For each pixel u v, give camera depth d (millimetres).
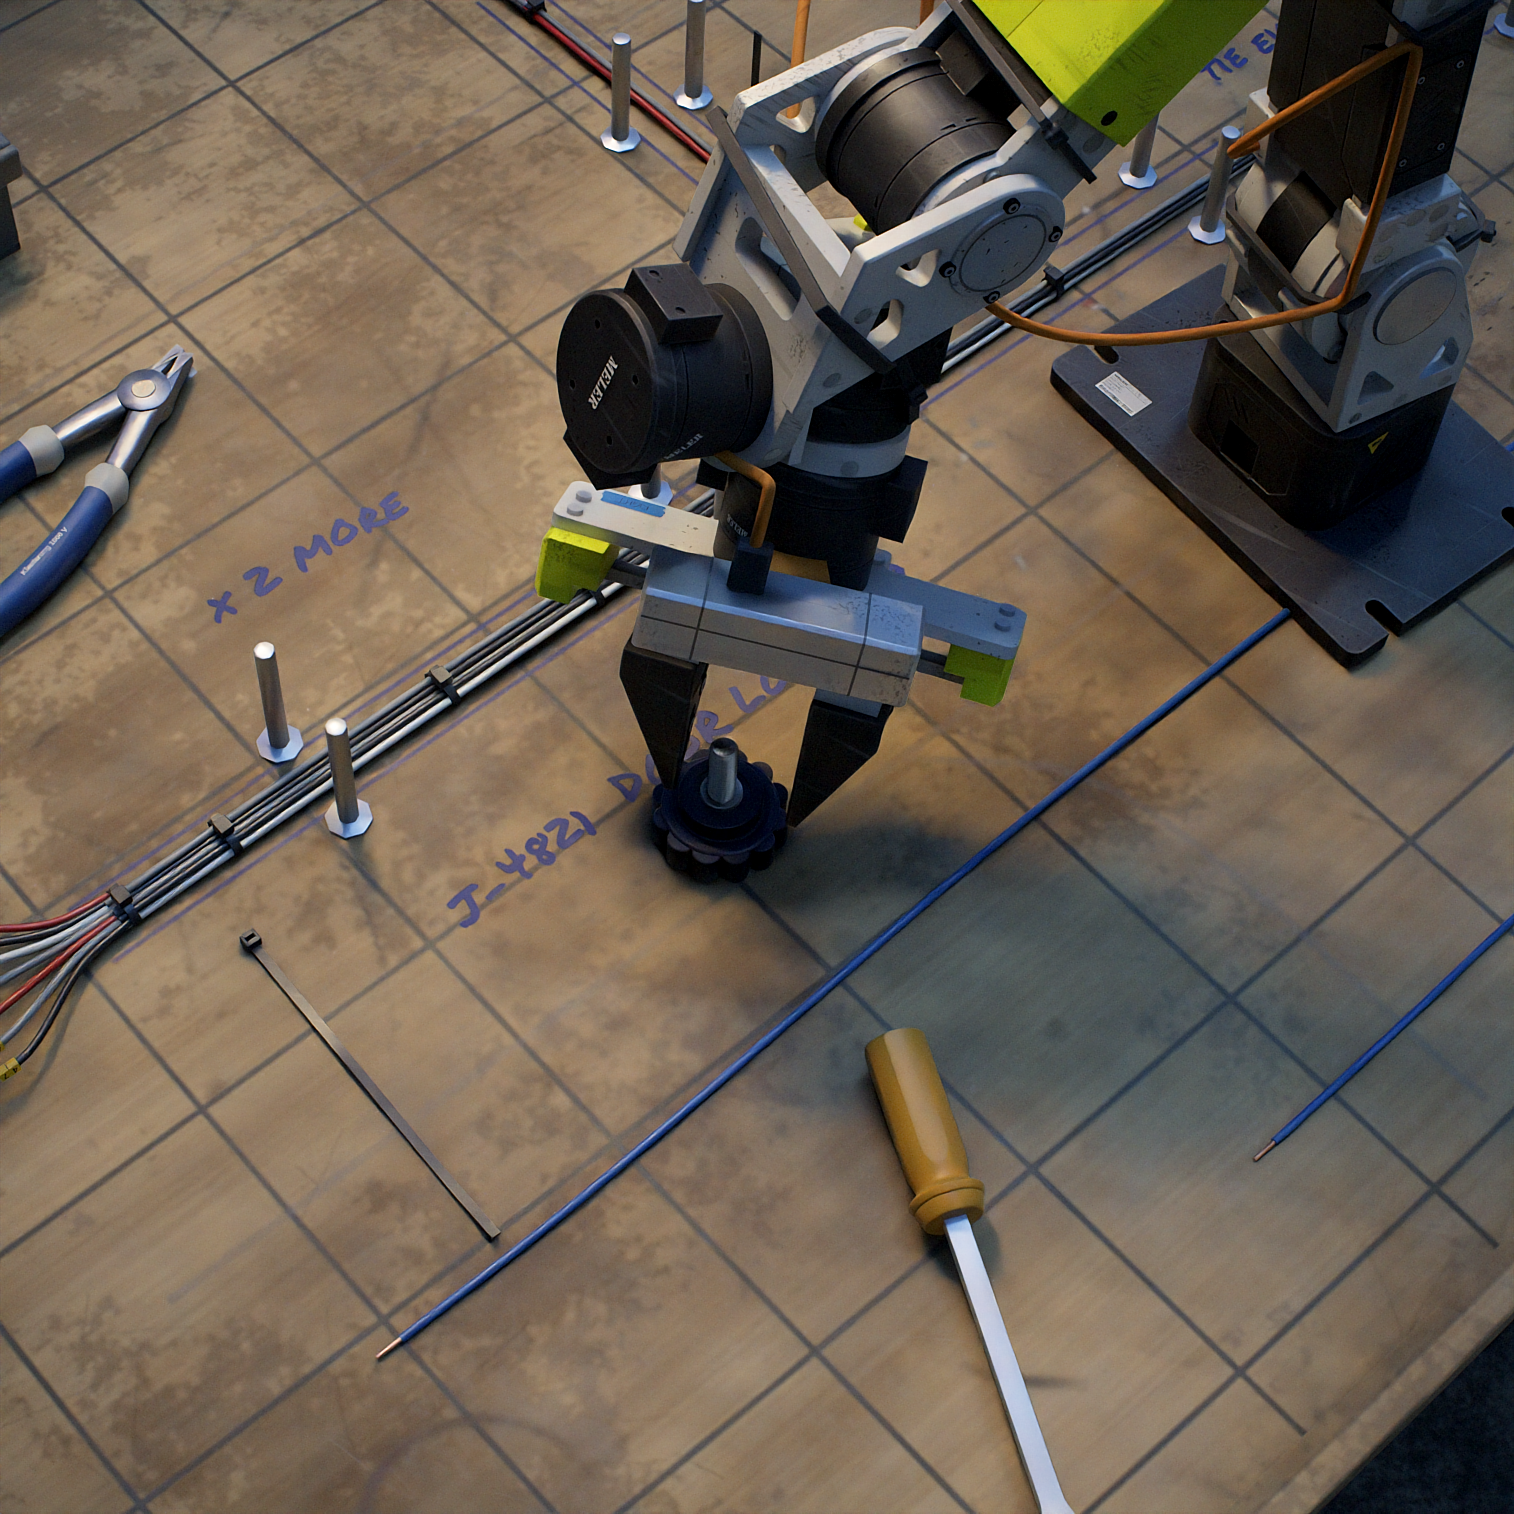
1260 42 1262
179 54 1226
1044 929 998
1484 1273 930
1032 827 1021
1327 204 979
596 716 1039
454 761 1025
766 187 851
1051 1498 864
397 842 1005
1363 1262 931
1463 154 1230
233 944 978
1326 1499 890
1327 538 1090
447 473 1099
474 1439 883
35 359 1123
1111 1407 899
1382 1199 944
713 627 887
